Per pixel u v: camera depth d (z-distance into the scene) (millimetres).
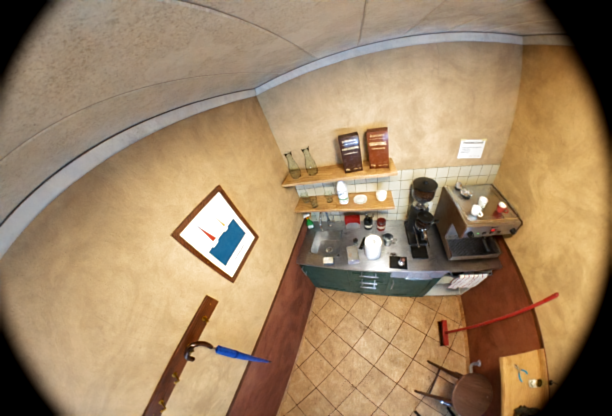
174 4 85
